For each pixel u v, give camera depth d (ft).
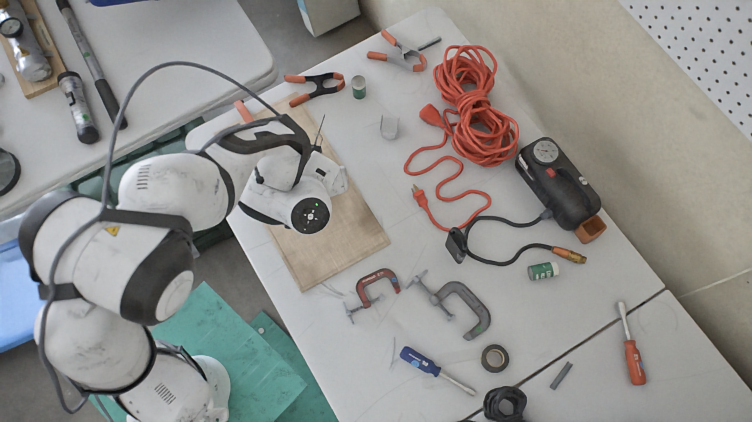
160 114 5.010
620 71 4.140
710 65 3.336
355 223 4.632
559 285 4.447
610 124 4.544
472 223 4.595
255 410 4.255
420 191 4.645
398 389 4.214
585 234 4.422
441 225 4.626
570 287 4.441
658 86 3.892
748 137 3.360
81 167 4.875
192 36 5.272
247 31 5.280
